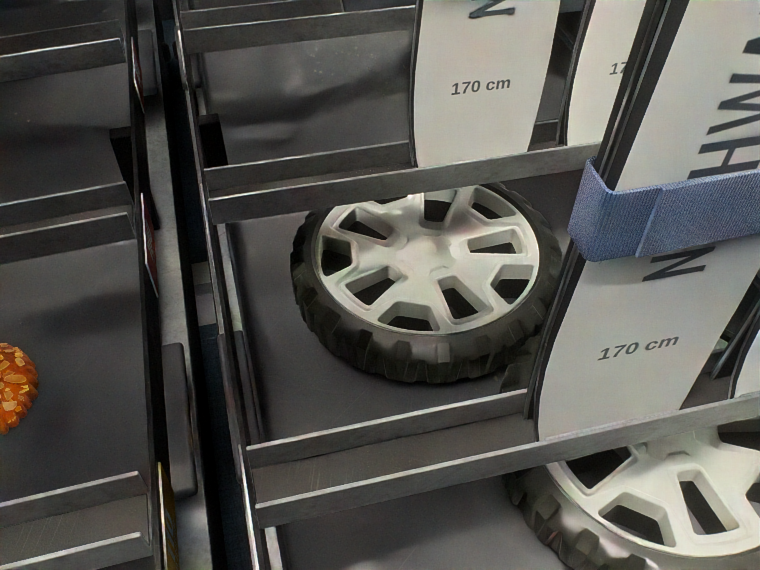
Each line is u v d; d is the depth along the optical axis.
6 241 0.561
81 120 0.894
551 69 0.964
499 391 0.637
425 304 0.637
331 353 0.664
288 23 0.772
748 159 0.317
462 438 0.468
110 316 0.692
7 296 0.709
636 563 0.491
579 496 0.520
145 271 0.578
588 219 0.330
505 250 0.720
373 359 0.617
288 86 0.940
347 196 0.614
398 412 0.623
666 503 0.517
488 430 0.472
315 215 0.709
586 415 0.450
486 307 0.641
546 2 0.541
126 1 0.846
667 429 0.471
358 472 0.451
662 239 0.337
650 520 0.533
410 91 0.580
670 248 0.344
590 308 0.373
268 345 0.670
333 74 0.958
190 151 1.057
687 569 0.486
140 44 0.939
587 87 0.609
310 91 0.932
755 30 0.265
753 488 0.554
